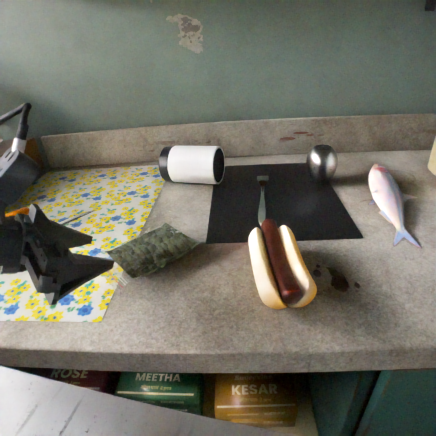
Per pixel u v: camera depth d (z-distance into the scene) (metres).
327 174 0.587
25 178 0.283
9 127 0.817
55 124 0.808
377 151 0.765
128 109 0.780
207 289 0.393
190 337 0.331
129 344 0.328
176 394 0.557
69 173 0.788
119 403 0.241
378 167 0.591
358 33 0.663
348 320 0.333
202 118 0.783
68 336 0.342
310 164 0.593
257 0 0.642
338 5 0.638
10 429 0.226
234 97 0.752
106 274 0.431
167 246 0.433
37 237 0.328
